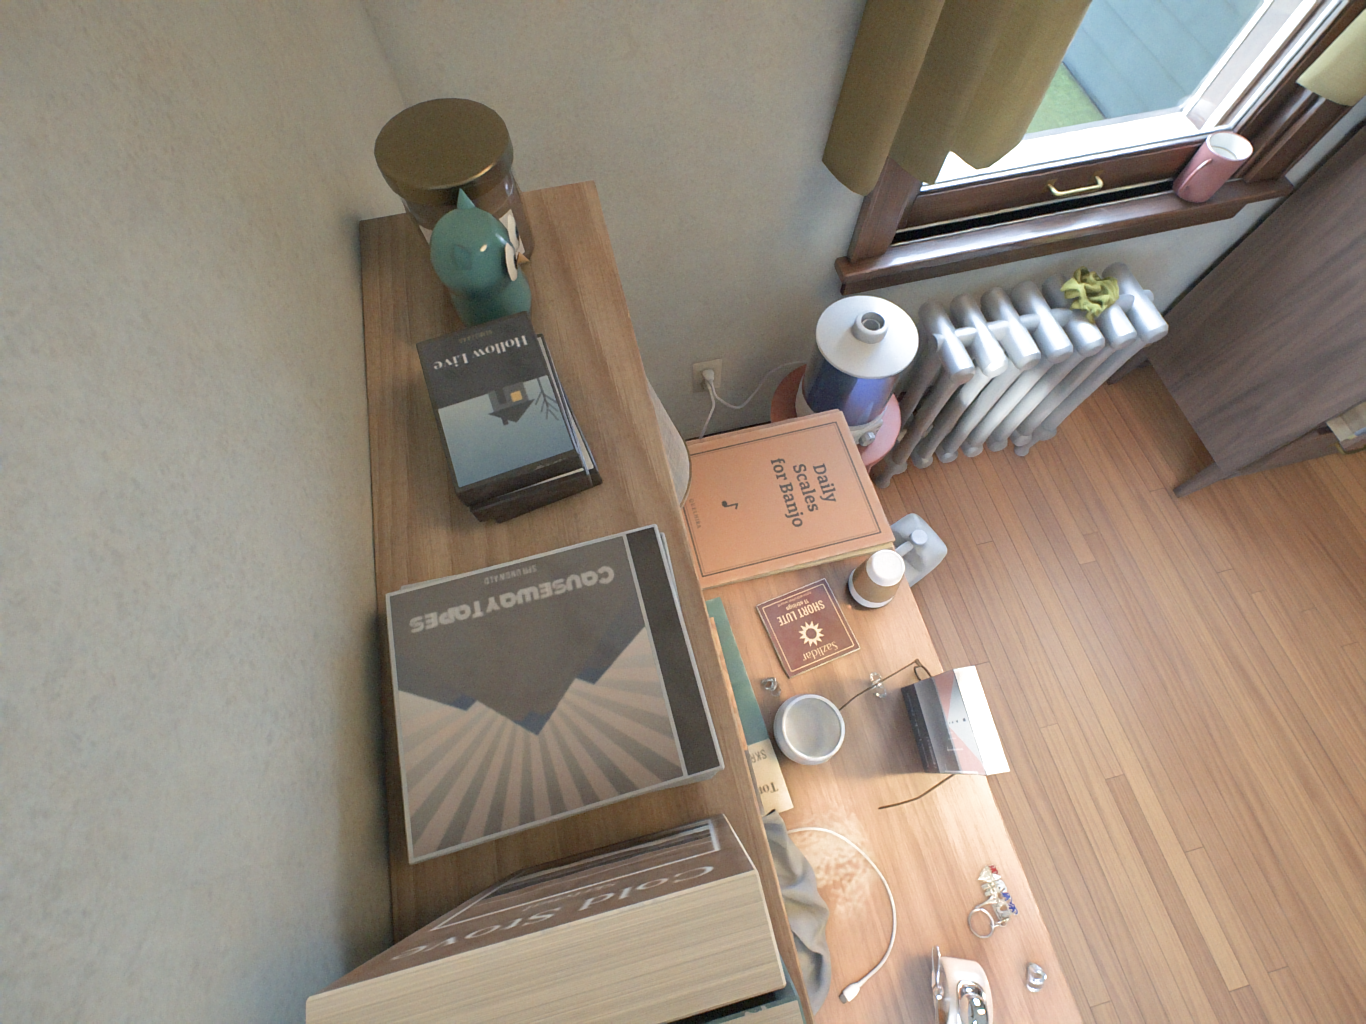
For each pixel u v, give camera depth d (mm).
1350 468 1765
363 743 304
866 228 1080
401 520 370
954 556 1665
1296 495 1733
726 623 804
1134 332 1248
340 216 436
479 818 260
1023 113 862
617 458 386
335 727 283
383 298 437
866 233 1103
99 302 203
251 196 318
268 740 236
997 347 1233
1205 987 1291
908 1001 675
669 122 842
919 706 749
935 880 719
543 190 478
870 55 764
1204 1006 1278
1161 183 1236
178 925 179
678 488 671
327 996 136
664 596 297
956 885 717
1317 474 1758
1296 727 1491
